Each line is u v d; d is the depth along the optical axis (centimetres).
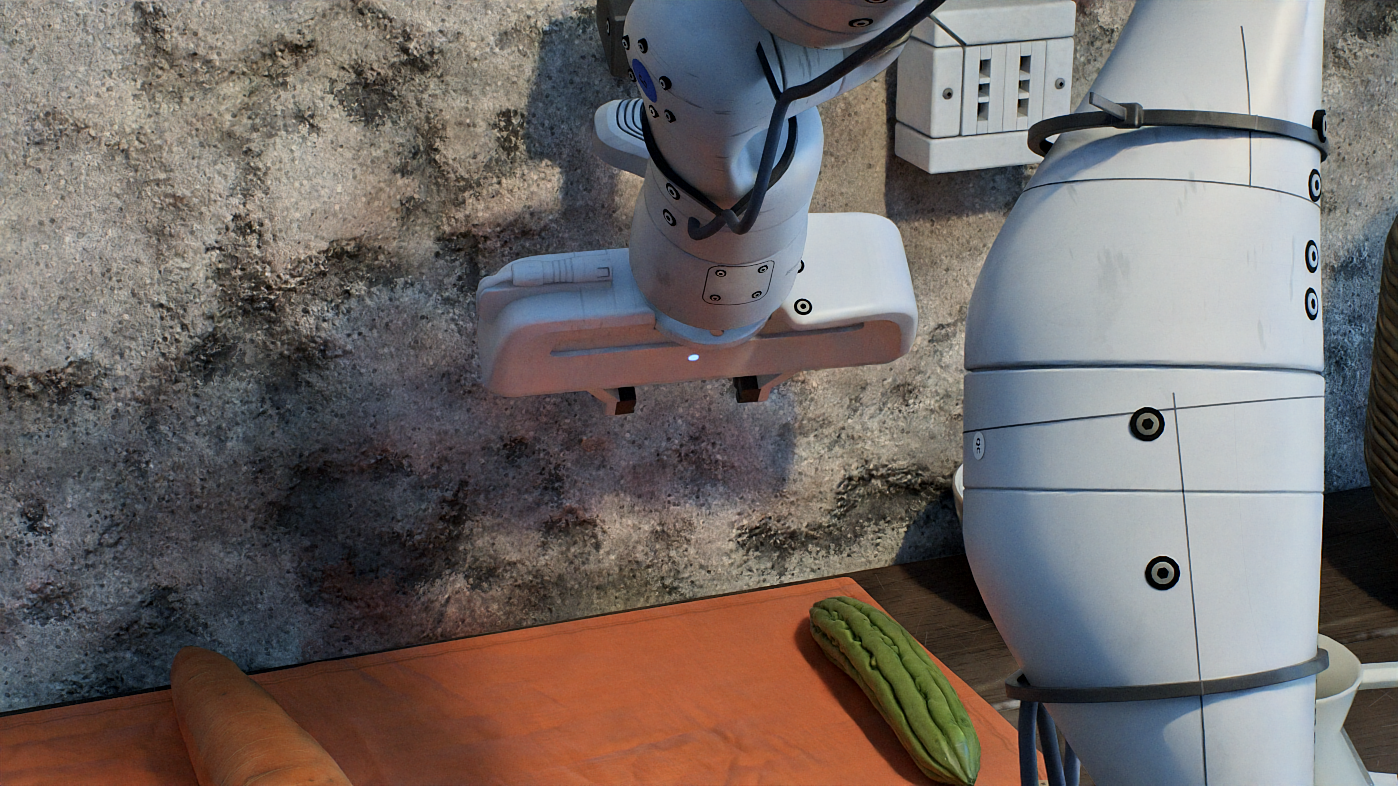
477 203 121.6
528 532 129.0
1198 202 60.8
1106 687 61.0
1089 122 62.5
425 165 120.2
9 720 117.7
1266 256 61.1
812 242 112.4
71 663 121.3
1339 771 94.7
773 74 91.5
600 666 123.6
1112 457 60.4
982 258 133.4
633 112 110.6
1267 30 61.9
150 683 123.1
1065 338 61.0
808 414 132.4
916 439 135.5
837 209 128.7
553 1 119.3
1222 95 61.6
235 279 118.0
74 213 114.5
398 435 123.8
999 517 62.4
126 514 119.3
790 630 127.7
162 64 113.7
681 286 105.6
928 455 136.2
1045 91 125.2
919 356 133.6
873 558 136.7
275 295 119.3
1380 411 127.8
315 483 122.9
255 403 120.9
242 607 123.4
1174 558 60.2
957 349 134.5
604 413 120.3
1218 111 61.4
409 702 119.8
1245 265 60.8
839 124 127.2
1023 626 62.6
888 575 134.5
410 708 119.2
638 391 128.3
